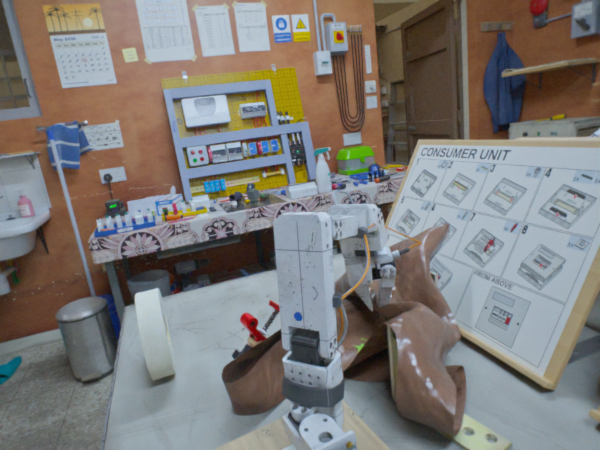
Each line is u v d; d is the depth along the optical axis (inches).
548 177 21.95
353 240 20.79
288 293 15.20
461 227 26.49
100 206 97.49
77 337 77.71
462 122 137.60
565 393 18.36
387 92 201.20
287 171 104.29
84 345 78.34
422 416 16.01
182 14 95.58
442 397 15.68
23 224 80.30
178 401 21.39
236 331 28.08
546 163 22.33
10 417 72.12
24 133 89.28
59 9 87.01
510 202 23.66
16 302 95.13
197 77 98.91
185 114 95.33
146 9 92.80
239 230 81.66
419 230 30.15
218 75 100.51
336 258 40.02
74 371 80.39
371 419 18.38
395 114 200.48
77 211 95.96
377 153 120.80
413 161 33.67
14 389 80.82
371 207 18.74
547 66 106.67
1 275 84.12
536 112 127.03
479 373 20.51
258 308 31.21
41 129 90.03
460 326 24.02
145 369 24.81
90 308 78.92
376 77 115.97
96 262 73.52
